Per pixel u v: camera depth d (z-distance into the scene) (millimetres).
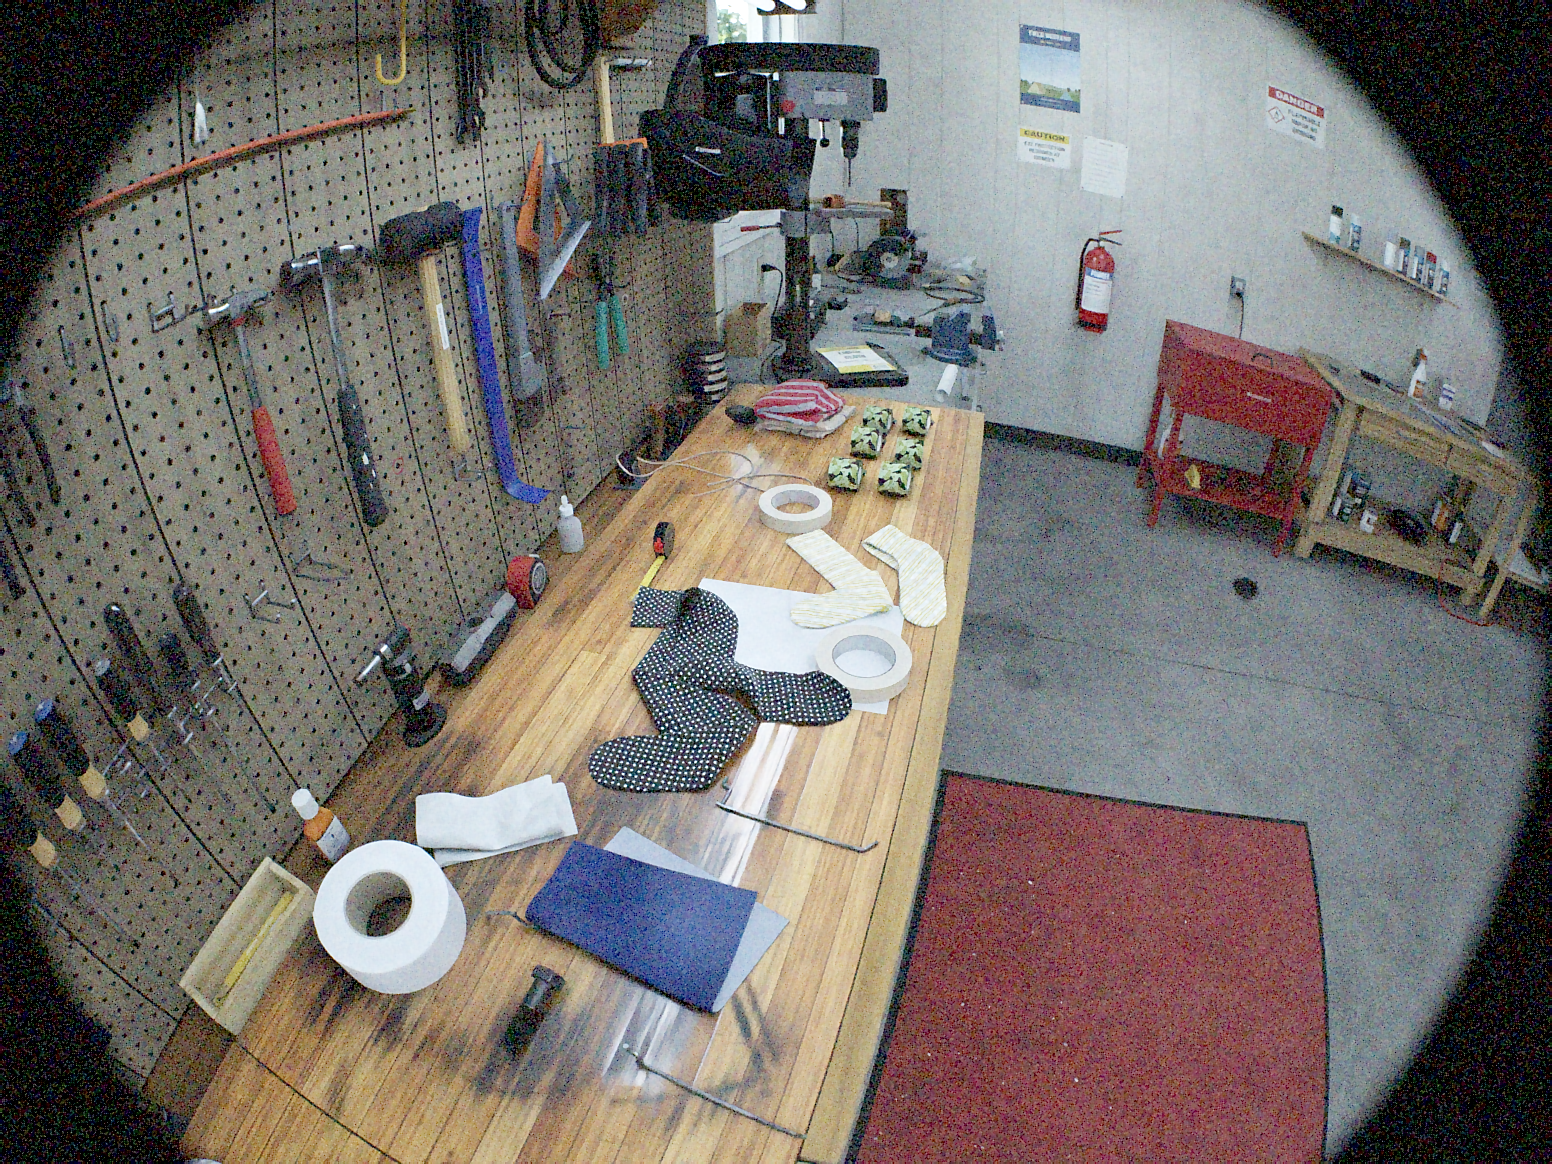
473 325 884
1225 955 1367
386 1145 434
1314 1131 902
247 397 567
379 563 827
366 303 696
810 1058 537
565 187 941
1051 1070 1227
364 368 725
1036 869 1653
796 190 1209
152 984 464
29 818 322
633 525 1202
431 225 687
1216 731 1965
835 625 988
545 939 630
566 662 942
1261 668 2174
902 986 1438
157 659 506
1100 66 2196
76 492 384
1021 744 1990
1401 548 2426
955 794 1859
